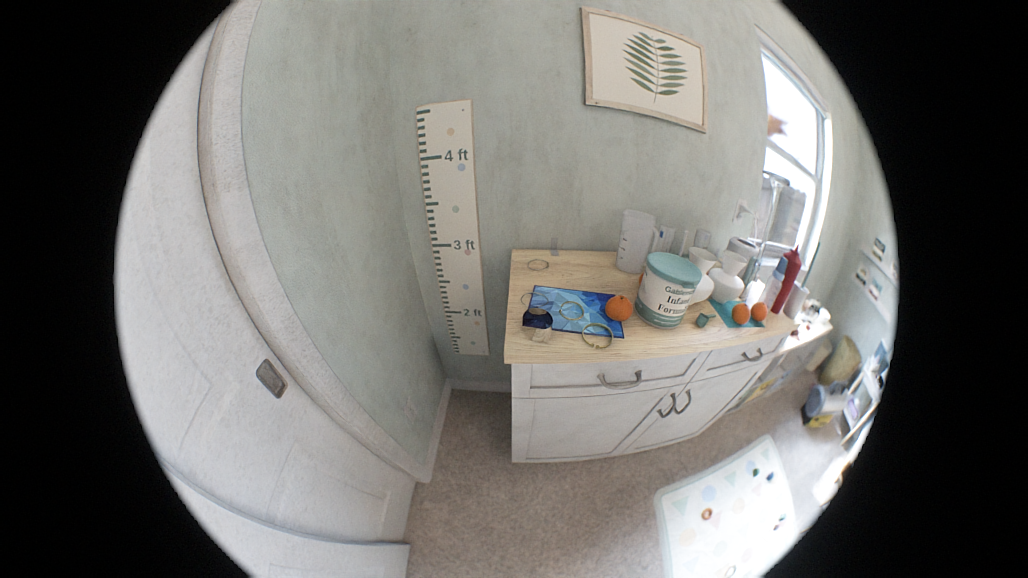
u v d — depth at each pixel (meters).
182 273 0.102
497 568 0.450
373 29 0.331
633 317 0.476
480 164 0.666
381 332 0.630
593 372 0.464
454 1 0.358
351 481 0.418
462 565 0.454
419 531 0.577
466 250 0.813
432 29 0.418
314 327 0.368
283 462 0.229
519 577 0.408
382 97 0.502
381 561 0.302
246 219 0.194
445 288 0.904
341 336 0.452
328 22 0.185
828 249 0.575
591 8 0.342
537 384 0.493
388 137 0.589
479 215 0.756
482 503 0.731
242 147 0.152
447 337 1.070
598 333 0.438
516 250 0.786
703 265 0.429
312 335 0.360
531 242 0.797
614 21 0.361
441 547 0.523
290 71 0.181
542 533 0.596
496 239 0.799
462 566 0.450
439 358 1.149
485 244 0.811
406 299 0.804
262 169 0.212
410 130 0.608
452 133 0.605
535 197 0.714
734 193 0.609
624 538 0.503
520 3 0.365
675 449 0.829
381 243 0.630
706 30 0.276
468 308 0.951
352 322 0.497
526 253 0.765
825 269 0.660
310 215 0.348
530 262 0.709
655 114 0.514
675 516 0.511
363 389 0.512
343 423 0.426
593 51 0.437
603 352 0.399
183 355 0.090
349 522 0.323
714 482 0.575
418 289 0.911
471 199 0.716
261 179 0.216
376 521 0.434
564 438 0.678
